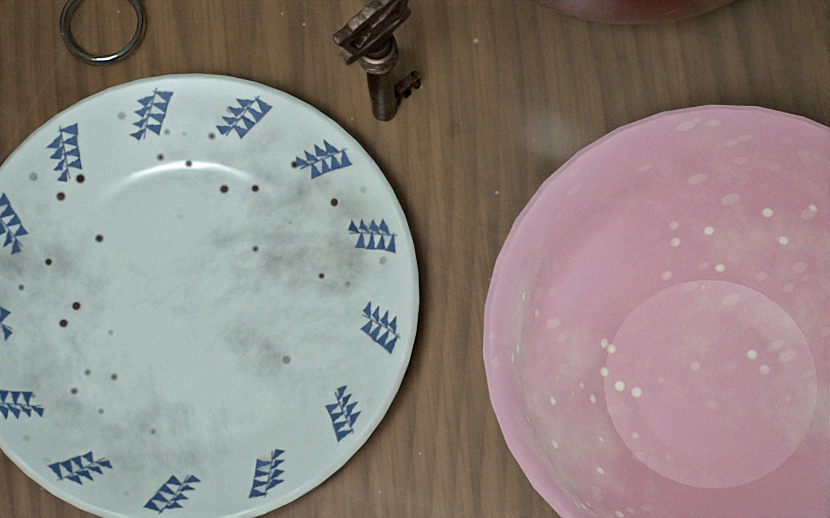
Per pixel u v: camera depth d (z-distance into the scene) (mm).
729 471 586
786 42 628
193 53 631
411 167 622
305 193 609
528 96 626
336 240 606
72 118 608
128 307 605
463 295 612
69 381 600
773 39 628
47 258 608
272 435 593
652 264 593
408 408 605
